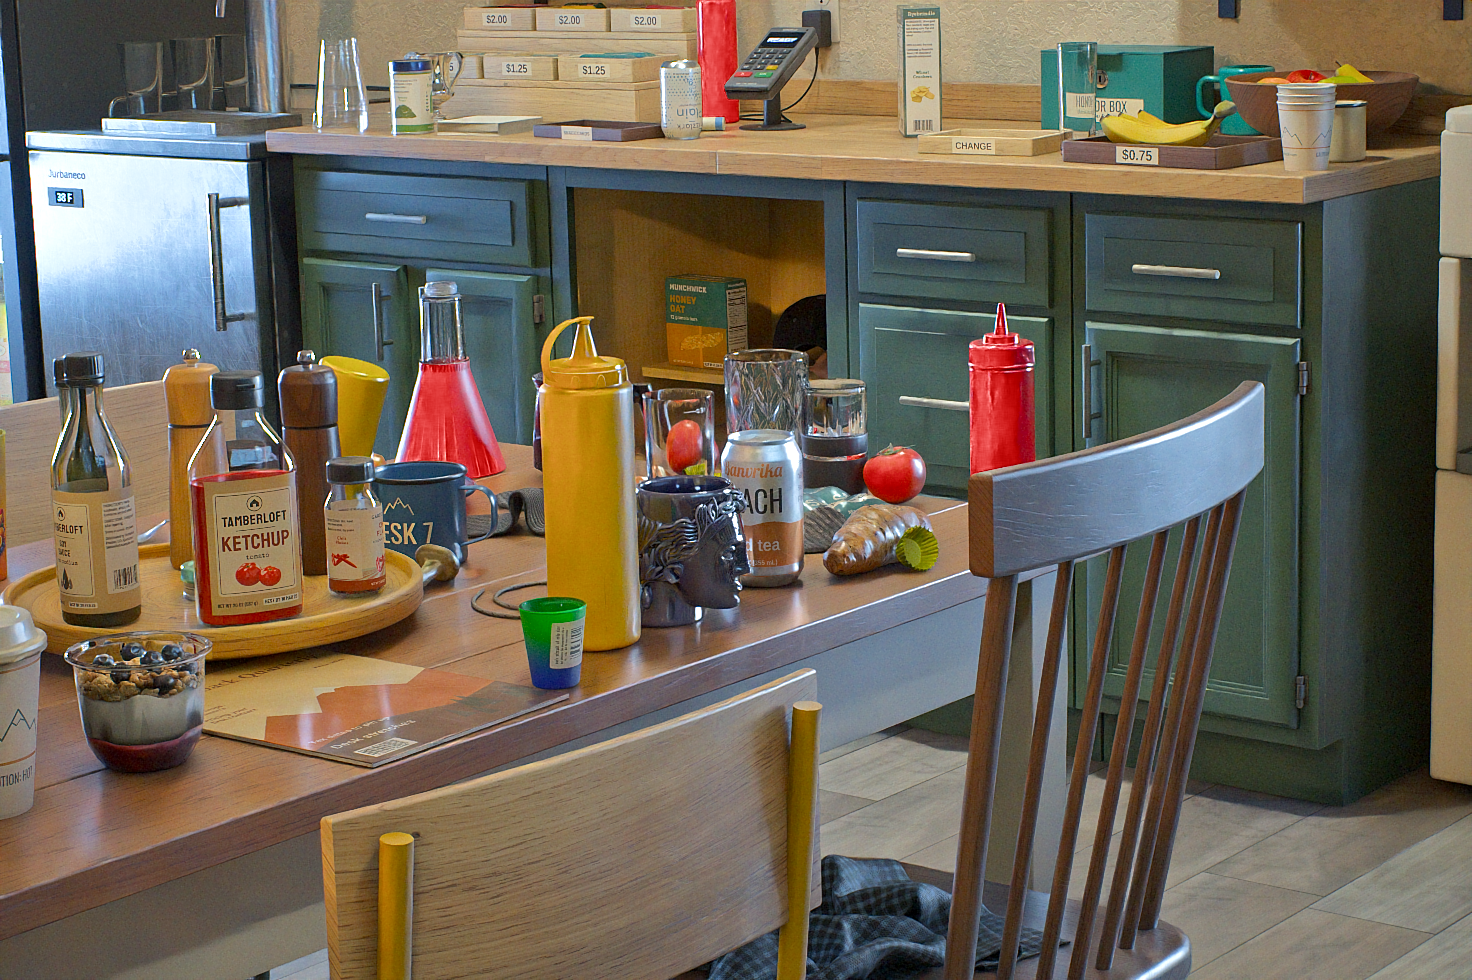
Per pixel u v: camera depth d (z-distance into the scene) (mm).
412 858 1682
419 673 2248
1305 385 4124
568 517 2293
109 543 2302
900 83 4773
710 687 2292
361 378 2557
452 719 2123
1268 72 4561
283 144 5231
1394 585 4355
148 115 5656
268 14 5629
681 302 5116
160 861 1883
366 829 1683
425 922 1717
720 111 5103
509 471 3022
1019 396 2649
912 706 2590
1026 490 2117
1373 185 4172
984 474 2102
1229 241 4150
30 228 5740
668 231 5168
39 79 5708
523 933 1766
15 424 3044
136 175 5462
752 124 5017
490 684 2212
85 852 1866
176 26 5952
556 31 5394
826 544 2634
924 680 2600
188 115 5668
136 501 3159
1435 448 4412
